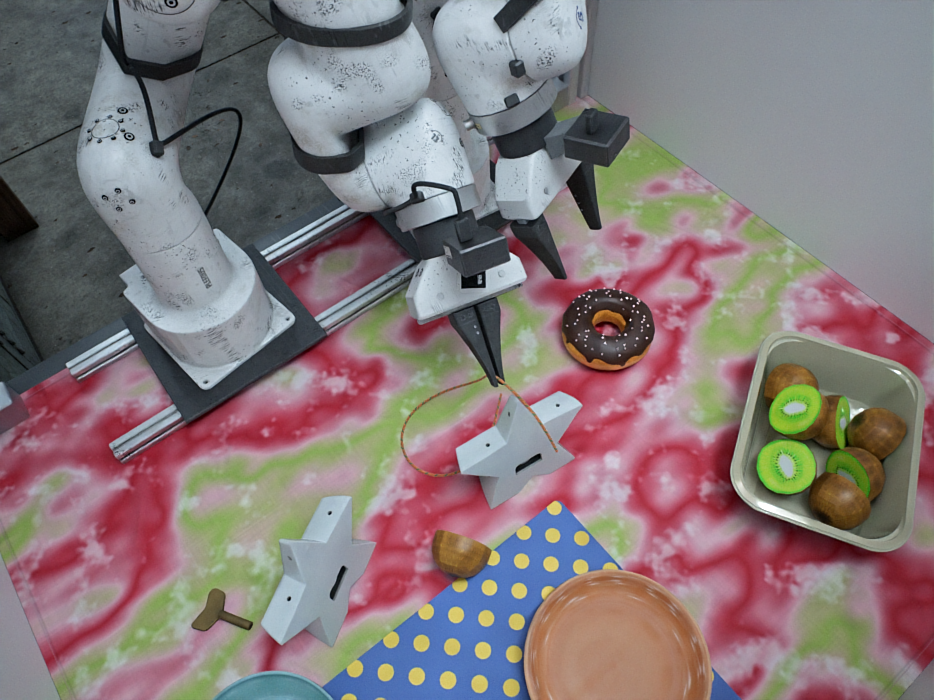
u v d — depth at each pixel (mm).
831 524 651
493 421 752
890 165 707
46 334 1709
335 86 514
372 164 595
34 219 1893
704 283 841
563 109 1019
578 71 996
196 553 689
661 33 855
